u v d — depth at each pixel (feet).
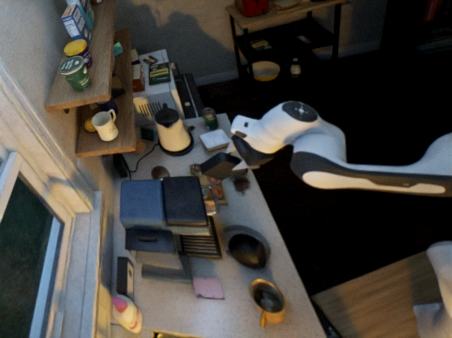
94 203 3.619
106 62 3.314
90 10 4.607
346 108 6.689
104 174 4.275
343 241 4.867
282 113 2.249
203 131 4.611
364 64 7.414
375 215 4.953
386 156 5.577
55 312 2.711
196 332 2.766
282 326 2.553
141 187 3.282
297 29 7.332
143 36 8.815
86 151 3.486
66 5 4.948
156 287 3.200
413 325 2.582
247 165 2.726
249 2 6.528
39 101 3.090
